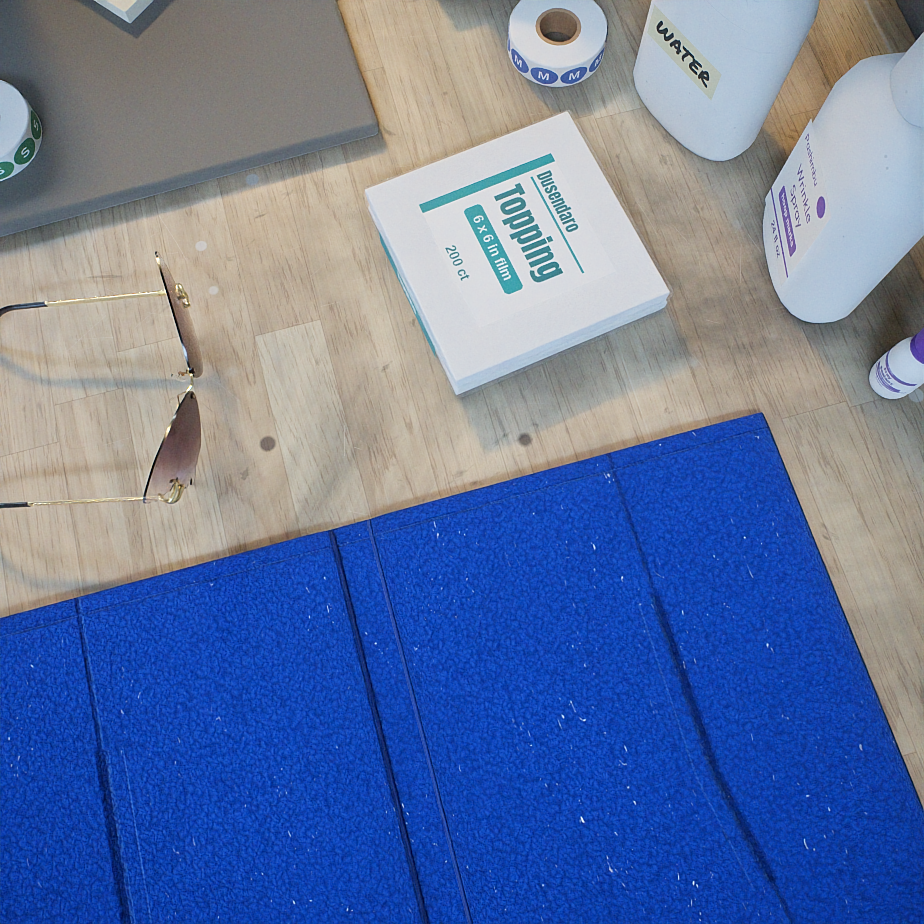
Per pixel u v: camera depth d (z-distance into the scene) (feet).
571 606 1.740
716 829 1.626
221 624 1.731
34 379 1.906
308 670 1.706
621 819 1.631
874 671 1.731
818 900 1.591
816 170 1.683
